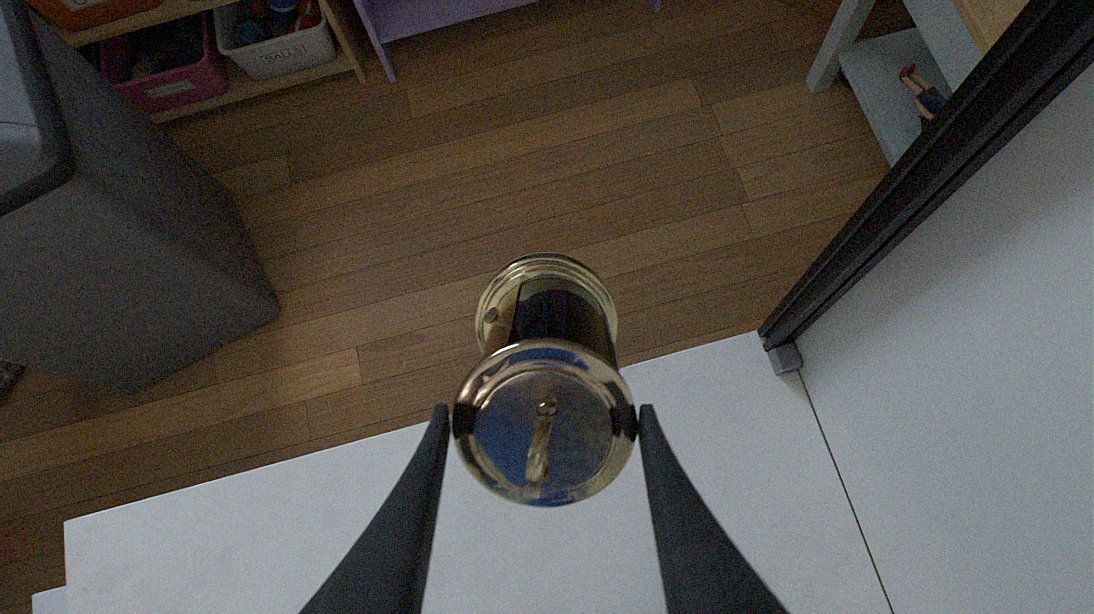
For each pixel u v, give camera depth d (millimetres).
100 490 1318
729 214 1383
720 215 1384
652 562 484
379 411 1319
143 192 1000
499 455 187
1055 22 192
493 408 182
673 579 138
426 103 1526
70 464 1339
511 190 1441
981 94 228
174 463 1322
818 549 478
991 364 287
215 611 499
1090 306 227
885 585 463
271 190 1492
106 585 511
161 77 1397
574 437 184
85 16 1230
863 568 471
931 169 260
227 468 1310
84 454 1343
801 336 493
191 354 1339
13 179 785
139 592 508
